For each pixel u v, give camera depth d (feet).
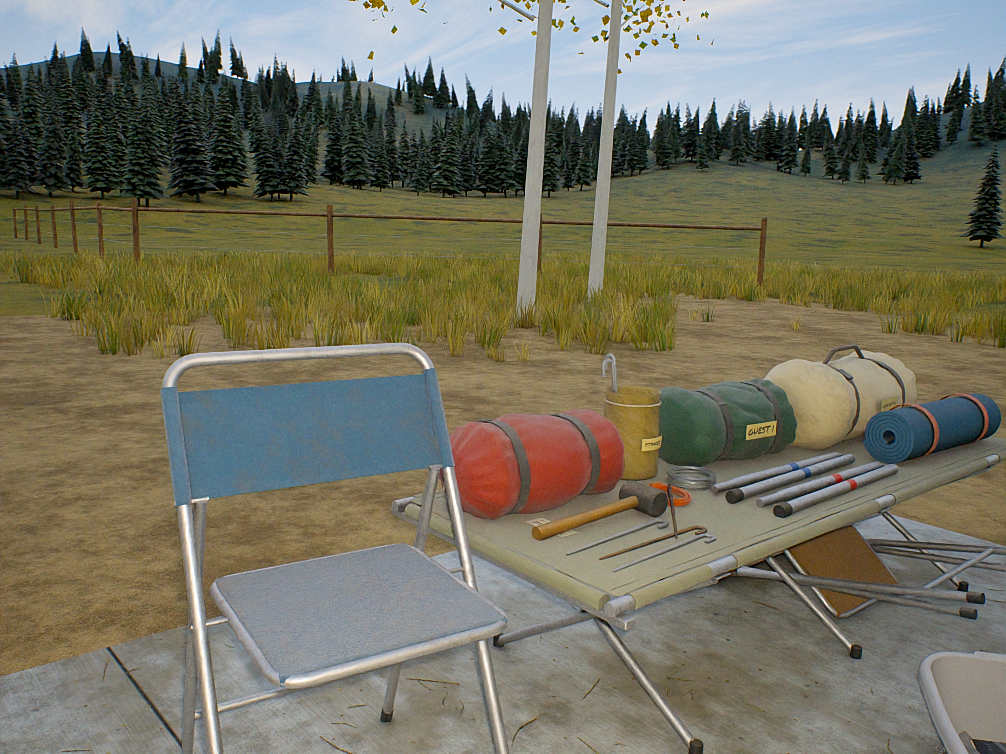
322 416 4.633
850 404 7.736
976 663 5.683
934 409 7.740
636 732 5.720
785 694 6.250
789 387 7.962
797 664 6.694
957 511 10.617
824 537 8.081
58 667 6.323
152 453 12.141
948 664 5.707
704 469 6.902
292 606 4.186
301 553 8.643
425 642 3.875
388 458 4.767
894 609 7.742
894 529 9.879
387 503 10.272
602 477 6.153
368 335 25.112
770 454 7.783
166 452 12.215
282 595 4.308
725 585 8.160
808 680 6.457
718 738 5.680
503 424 5.884
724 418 7.157
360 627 3.985
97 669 6.311
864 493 6.615
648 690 5.717
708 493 6.557
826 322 33.764
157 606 7.370
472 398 16.714
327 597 4.299
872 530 9.823
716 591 8.017
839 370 8.117
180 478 4.143
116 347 20.906
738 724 5.849
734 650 6.889
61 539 8.825
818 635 7.192
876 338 28.838
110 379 17.548
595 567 5.011
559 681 6.337
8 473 11.008
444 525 5.689
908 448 7.368
